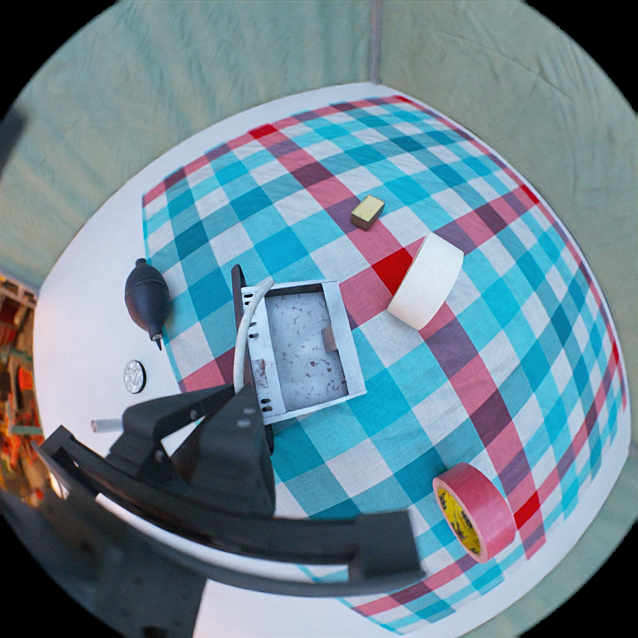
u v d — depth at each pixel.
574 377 0.183
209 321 0.241
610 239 0.150
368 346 0.223
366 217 0.244
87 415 0.215
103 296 0.271
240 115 0.389
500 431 0.184
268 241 0.264
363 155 0.303
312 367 0.215
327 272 0.248
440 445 0.189
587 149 0.103
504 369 0.203
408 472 0.184
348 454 0.195
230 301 0.246
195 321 0.243
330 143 0.317
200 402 0.095
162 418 0.068
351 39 0.273
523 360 0.203
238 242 0.268
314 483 0.188
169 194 0.316
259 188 0.293
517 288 0.228
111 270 0.284
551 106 0.111
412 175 0.286
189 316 0.245
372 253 0.251
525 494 0.149
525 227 0.254
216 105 0.347
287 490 0.187
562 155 0.170
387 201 0.272
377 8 0.152
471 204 0.267
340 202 0.275
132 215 0.317
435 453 0.187
